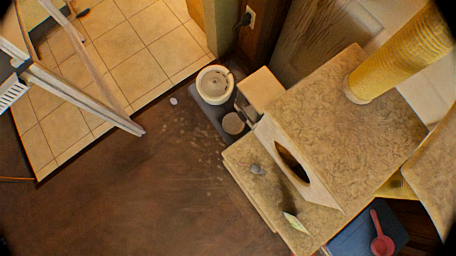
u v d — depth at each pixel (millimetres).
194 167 1288
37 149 1318
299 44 1003
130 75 1424
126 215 1229
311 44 921
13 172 1283
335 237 828
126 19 1528
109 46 1477
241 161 813
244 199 1246
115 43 1481
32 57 482
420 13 298
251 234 1203
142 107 1372
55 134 1339
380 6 552
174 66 1435
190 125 1345
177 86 1399
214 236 1203
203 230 1210
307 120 539
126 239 1199
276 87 1015
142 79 1416
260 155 817
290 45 1048
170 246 1191
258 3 921
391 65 387
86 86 1413
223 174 1278
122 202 1246
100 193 1257
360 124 536
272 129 617
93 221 1221
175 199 1249
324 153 521
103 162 1298
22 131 1346
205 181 1270
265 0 868
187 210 1235
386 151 520
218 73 1285
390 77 410
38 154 1310
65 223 1216
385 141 526
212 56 1449
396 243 812
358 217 842
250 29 1124
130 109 1371
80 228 1211
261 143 827
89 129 1346
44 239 1192
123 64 1443
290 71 1194
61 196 1252
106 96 1160
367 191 499
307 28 887
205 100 1332
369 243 816
